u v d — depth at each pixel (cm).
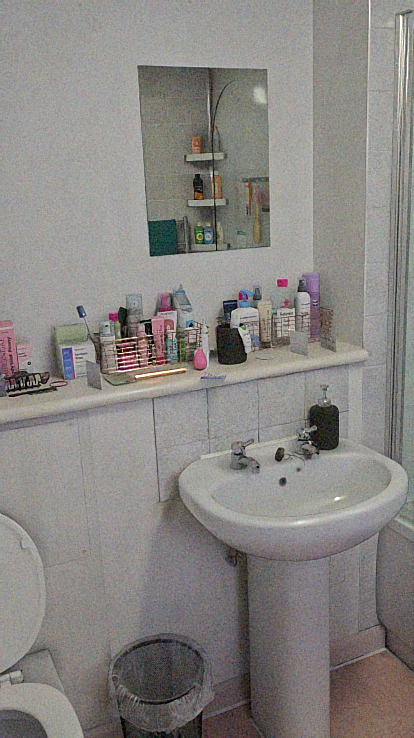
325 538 153.6
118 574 184.6
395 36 182.9
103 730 192.5
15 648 167.2
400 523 210.4
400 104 185.6
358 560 220.5
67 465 171.6
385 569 219.7
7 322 177.0
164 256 198.0
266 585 182.0
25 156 176.1
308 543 153.1
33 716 156.0
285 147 206.4
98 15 175.9
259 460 185.7
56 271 186.0
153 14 181.6
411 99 182.4
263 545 153.3
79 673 186.4
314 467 186.0
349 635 226.4
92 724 191.9
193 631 199.3
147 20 181.3
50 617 179.0
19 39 169.5
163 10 182.5
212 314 208.6
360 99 186.6
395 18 182.3
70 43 174.6
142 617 190.9
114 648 189.3
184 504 173.1
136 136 186.9
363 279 197.1
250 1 191.8
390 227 196.1
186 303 202.2
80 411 169.8
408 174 187.5
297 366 191.0
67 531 175.6
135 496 181.5
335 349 198.9
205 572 196.4
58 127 177.9
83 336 186.9
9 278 181.2
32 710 156.3
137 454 179.0
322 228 212.0
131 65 182.2
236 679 209.2
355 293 201.6
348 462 187.7
